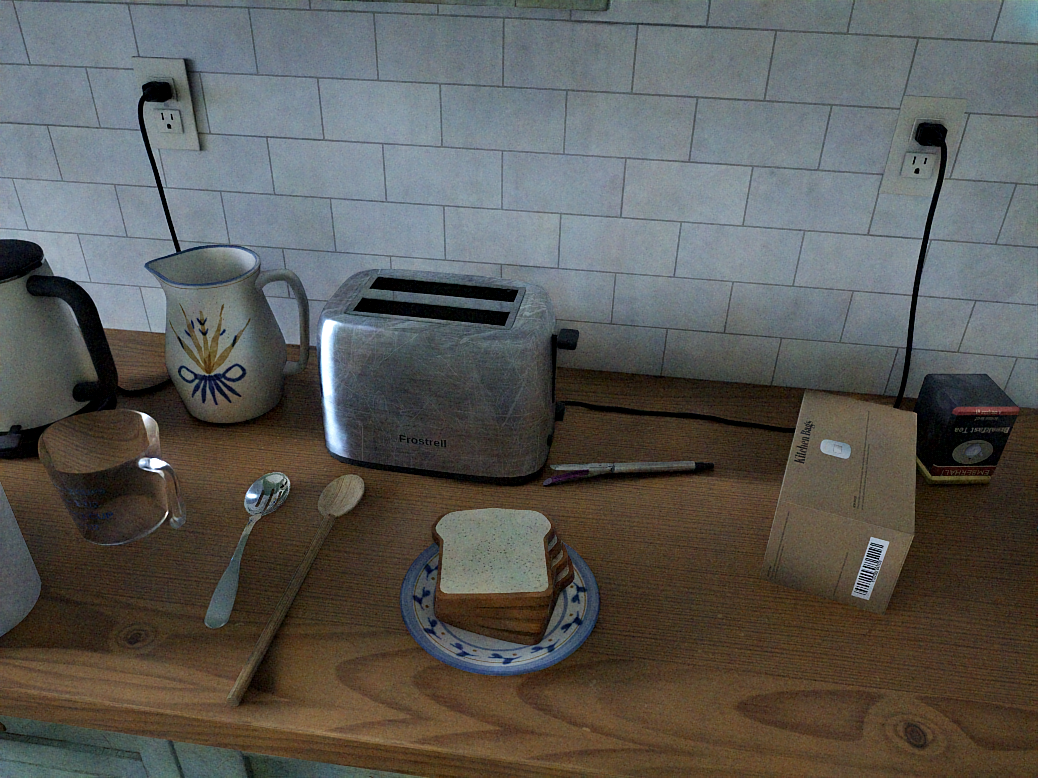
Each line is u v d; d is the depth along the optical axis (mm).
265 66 994
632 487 945
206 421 1028
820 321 1075
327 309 892
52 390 961
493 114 988
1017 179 947
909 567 844
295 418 1048
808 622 780
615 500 925
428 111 997
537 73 956
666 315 1101
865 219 996
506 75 962
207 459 972
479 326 864
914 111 918
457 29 942
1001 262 1001
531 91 968
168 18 978
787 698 707
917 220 988
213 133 1048
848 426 873
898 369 1097
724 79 932
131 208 1121
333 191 1069
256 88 1009
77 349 989
